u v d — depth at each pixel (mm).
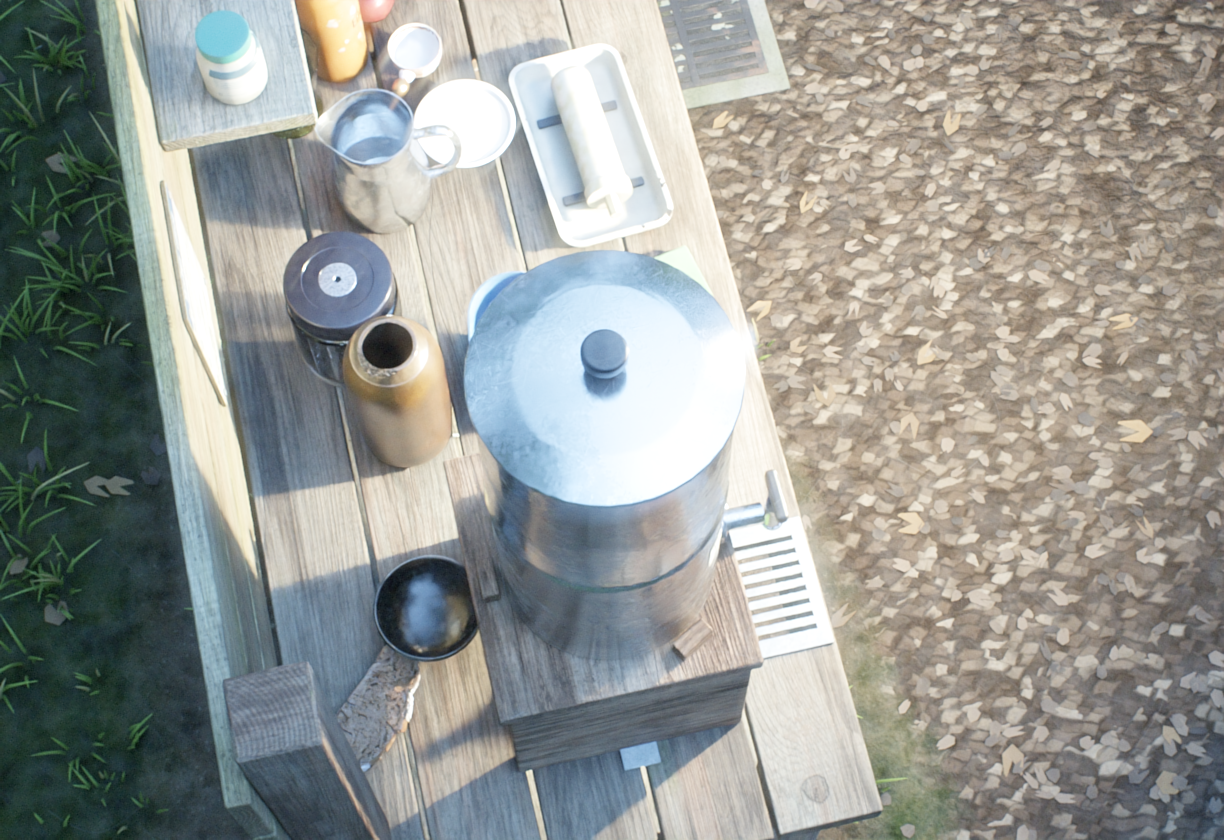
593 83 2585
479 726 2280
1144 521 3221
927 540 3207
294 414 2418
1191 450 3266
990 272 3381
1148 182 3446
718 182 3440
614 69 2579
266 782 1710
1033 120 3489
